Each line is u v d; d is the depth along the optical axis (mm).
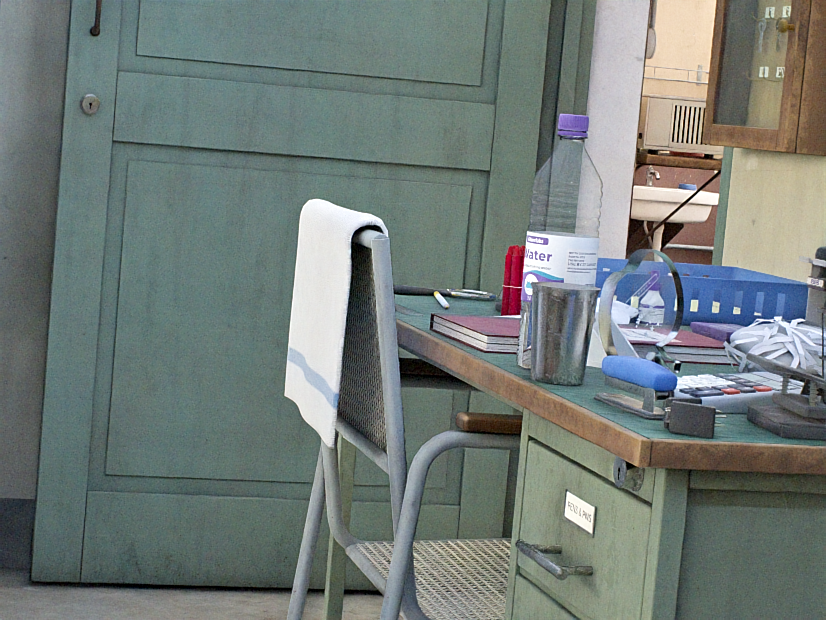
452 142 4398
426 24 4362
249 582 4398
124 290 4273
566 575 2079
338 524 2972
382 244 2481
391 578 2507
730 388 2143
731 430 2001
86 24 4189
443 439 2500
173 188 4273
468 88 4404
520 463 2343
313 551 2997
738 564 1991
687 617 1983
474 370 2396
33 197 4363
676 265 3310
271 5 4280
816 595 2015
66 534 4294
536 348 2236
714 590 1987
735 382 2186
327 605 3194
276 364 4366
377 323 2505
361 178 4366
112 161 4243
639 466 1897
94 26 4161
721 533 1982
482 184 4435
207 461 4353
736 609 1995
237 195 4307
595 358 2426
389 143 4365
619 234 4605
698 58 8672
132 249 4267
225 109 4275
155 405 4314
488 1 4393
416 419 4452
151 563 4343
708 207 8452
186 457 4342
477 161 4415
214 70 4272
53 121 4357
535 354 2239
